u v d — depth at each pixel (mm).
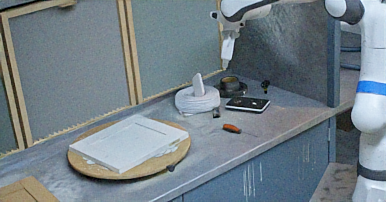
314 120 2252
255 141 2119
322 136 2333
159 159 1968
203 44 2588
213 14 2173
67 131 2251
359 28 3748
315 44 2293
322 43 2265
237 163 2035
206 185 1984
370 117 1722
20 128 2122
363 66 1764
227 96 2465
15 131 2113
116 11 2262
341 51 2860
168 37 2457
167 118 2340
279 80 2502
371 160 1854
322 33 2250
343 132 3287
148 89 2468
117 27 2290
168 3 2416
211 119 2303
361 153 1880
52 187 1940
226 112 2349
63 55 2174
